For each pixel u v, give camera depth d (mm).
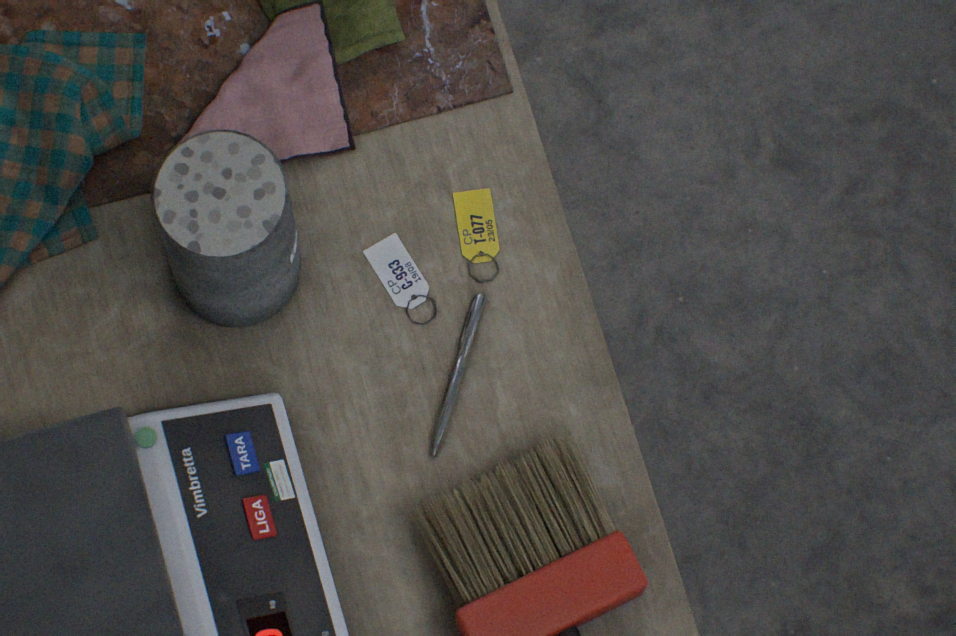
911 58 2946
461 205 1965
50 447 1793
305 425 1917
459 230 1960
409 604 1881
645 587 1846
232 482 1836
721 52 2946
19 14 2005
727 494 2803
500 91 1990
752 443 2819
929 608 2770
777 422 2826
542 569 1844
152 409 1920
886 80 2938
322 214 1963
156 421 1829
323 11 1982
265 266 1814
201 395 1923
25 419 1917
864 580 2778
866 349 2850
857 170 2908
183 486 1819
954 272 2876
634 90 2932
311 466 1909
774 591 2774
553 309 1944
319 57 1983
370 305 1943
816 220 2891
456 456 1912
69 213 1959
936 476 2811
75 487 1785
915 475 2811
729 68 2941
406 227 1961
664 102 2929
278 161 1786
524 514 1879
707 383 2837
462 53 1999
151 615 1761
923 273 2875
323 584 1838
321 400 1923
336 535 1894
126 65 1992
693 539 2789
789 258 2878
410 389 1926
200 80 1991
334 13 1982
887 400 2834
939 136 2920
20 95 1976
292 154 1969
